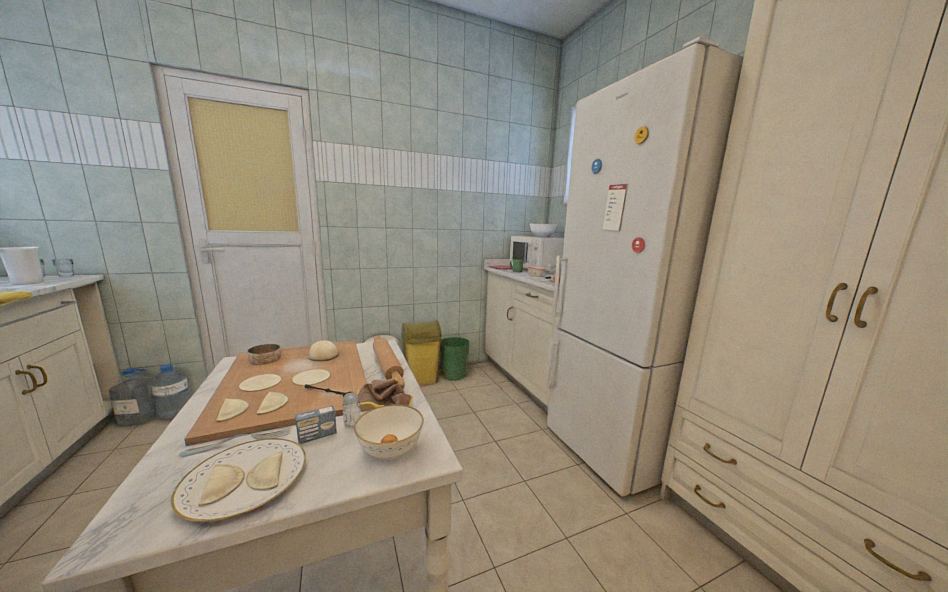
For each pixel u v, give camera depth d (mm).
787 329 1061
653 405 1431
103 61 1717
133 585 500
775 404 1103
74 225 1816
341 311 2465
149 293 2009
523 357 2386
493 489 1581
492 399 2401
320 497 569
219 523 515
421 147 2414
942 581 812
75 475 1592
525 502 1512
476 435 1984
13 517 1364
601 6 2225
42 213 1759
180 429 740
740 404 1201
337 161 2229
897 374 856
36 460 1463
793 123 1014
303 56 2029
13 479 1357
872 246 880
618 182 1402
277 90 2039
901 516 865
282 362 1061
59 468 1633
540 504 1503
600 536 1355
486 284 2881
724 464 1270
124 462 1685
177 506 524
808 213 995
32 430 1451
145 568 469
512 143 2674
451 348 2594
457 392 2487
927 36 779
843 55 907
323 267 2348
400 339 2695
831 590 1004
